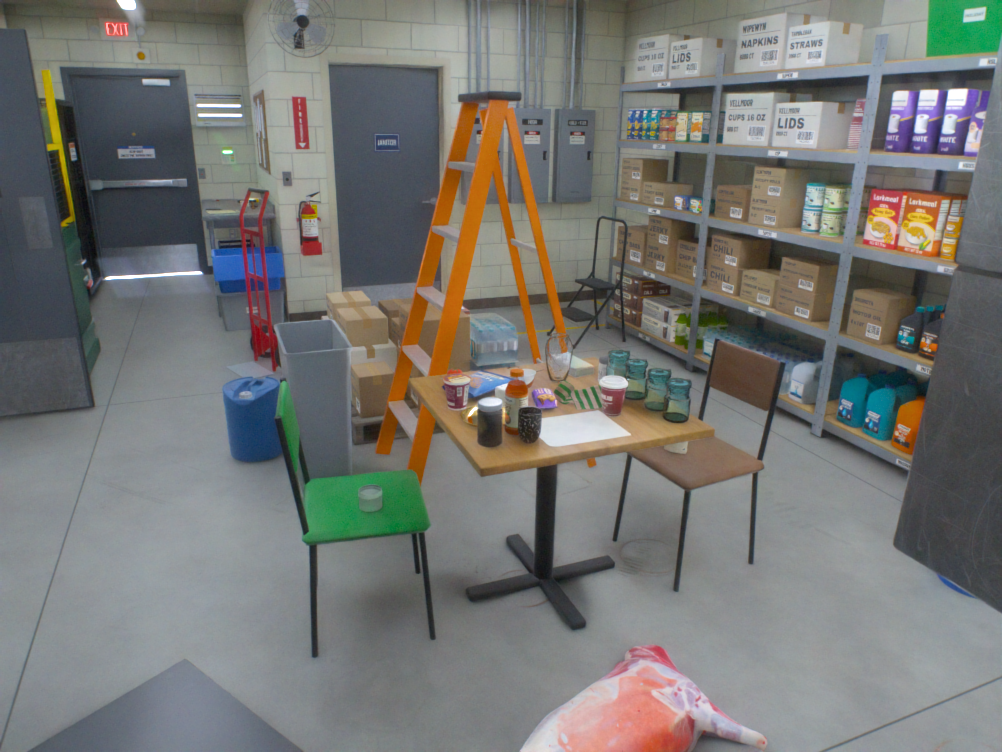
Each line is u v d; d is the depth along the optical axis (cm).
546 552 264.0
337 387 300.7
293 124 565.2
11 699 210.8
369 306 435.3
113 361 514.0
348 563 281.6
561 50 627.8
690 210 498.2
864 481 353.7
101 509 317.1
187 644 235.7
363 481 250.6
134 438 389.2
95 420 411.8
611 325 627.2
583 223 689.8
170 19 721.7
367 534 221.5
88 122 731.5
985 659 233.4
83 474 348.3
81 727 199.2
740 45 430.1
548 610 256.0
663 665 206.8
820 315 405.0
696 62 470.1
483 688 219.7
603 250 707.6
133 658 228.8
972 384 80.9
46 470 351.5
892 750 198.4
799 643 240.7
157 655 230.4
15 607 251.4
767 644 240.1
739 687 221.3
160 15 717.3
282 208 582.2
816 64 378.7
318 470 310.9
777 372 263.2
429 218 641.7
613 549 293.9
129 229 777.4
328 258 609.0
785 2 466.2
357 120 592.2
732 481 352.1
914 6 382.2
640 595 265.0
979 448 81.0
